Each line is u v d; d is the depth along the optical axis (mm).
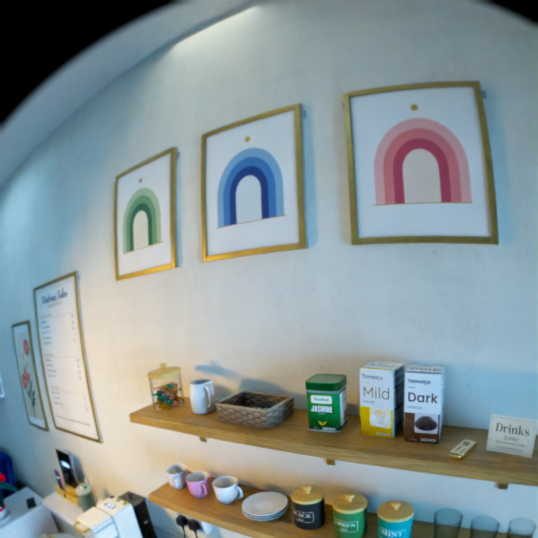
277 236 928
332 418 894
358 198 817
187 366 1204
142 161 1037
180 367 1219
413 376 788
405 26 596
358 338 943
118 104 1001
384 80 687
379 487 1049
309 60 726
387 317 897
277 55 747
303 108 790
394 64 659
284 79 772
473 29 536
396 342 908
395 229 809
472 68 593
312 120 795
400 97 683
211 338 1128
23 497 2193
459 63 599
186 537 1502
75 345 1458
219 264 1038
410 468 769
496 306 785
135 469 1523
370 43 651
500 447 760
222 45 781
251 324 1055
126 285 1224
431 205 758
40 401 1792
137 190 1066
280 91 791
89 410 1543
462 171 702
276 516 1060
